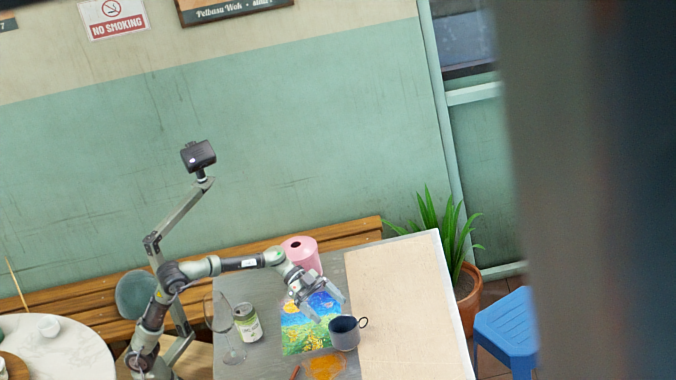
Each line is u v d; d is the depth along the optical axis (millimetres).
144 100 3859
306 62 3936
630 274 207
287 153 4124
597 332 240
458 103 4208
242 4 3740
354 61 3980
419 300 3519
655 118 186
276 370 3333
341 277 3630
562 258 270
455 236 4527
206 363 3641
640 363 220
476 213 4373
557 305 301
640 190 195
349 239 4267
